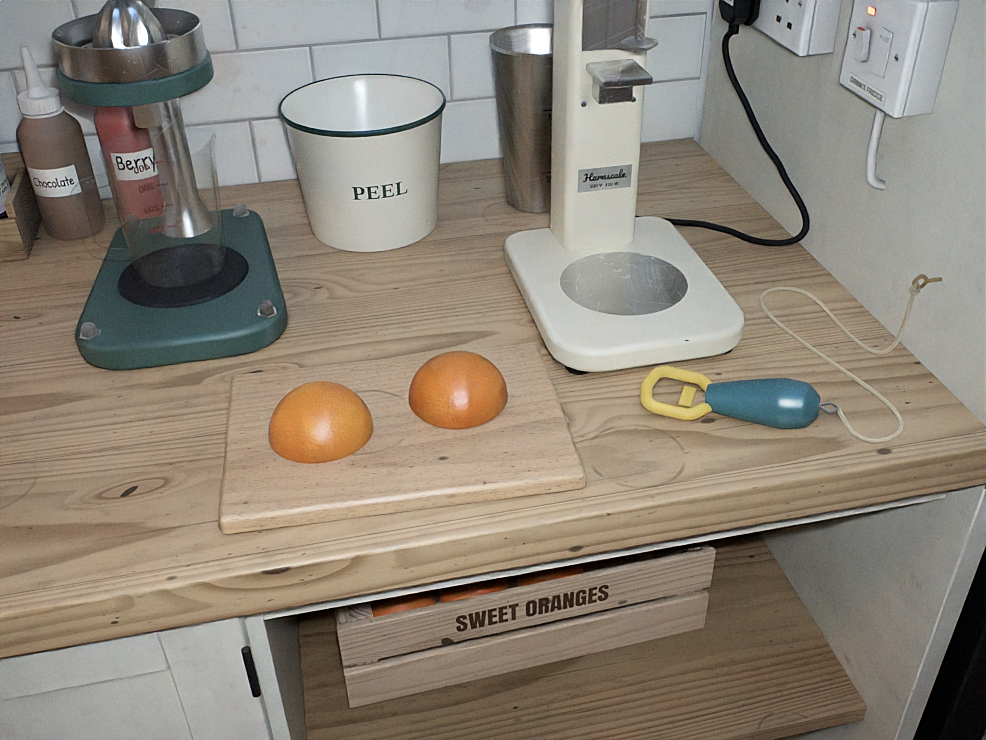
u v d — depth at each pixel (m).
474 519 0.666
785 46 0.892
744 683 1.005
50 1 0.968
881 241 0.845
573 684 1.008
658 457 0.716
